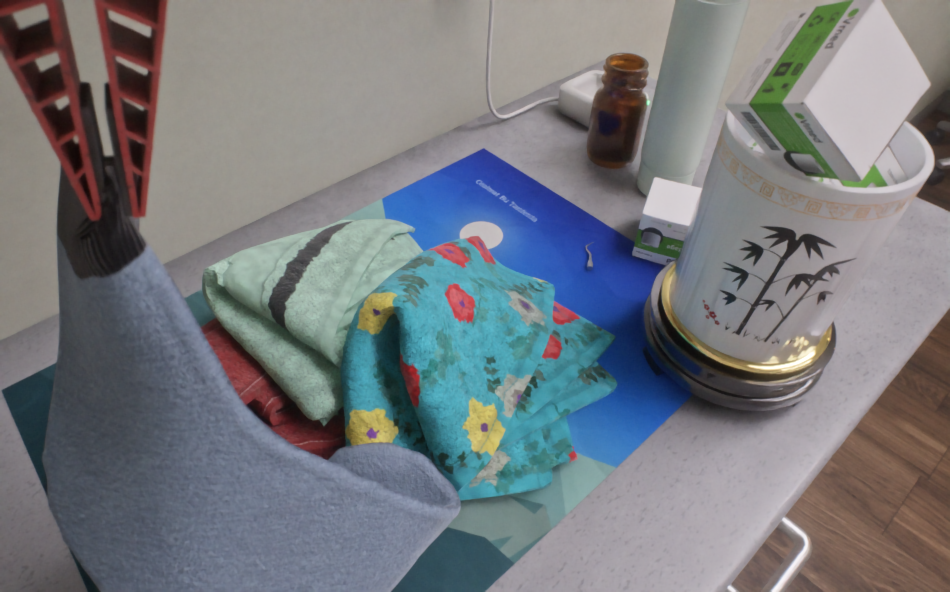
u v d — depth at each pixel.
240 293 0.358
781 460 0.360
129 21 0.371
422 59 0.540
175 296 0.181
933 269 0.473
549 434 0.358
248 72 0.440
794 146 0.259
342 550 0.254
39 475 0.350
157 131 0.419
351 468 0.319
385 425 0.329
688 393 0.392
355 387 0.323
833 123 0.236
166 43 0.392
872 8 0.228
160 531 0.217
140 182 0.165
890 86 0.242
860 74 0.235
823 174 0.265
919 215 0.519
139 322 0.180
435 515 0.279
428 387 0.315
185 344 0.189
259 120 0.467
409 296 0.319
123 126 0.147
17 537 0.326
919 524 1.221
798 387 0.369
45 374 0.399
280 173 0.506
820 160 0.256
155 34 0.138
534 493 0.345
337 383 0.339
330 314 0.346
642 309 0.419
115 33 0.140
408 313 0.309
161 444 0.206
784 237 0.292
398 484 0.318
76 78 0.143
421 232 0.498
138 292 0.175
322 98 0.494
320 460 0.234
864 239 0.286
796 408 0.385
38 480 0.348
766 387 0.360
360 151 0.551
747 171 0.289
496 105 0.639
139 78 0.152
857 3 0.234
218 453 0.210
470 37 0.564
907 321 0.436
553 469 0.355
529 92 0.664
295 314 0.342
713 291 0.339
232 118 0.451
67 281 0.205
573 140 0.594
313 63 0.471
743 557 0.321
